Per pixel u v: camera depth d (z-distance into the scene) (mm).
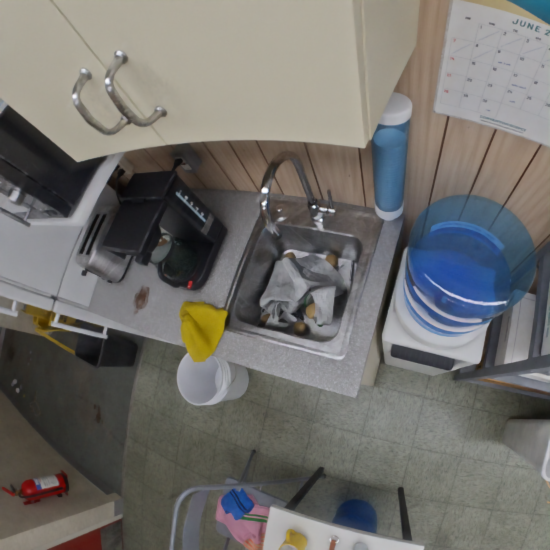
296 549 894
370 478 1644
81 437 1615
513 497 1629
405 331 866
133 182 559
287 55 173
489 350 1207
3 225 367
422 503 1624
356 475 1646
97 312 847
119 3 75
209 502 1594
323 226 890
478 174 637
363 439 1678
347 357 834
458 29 287
